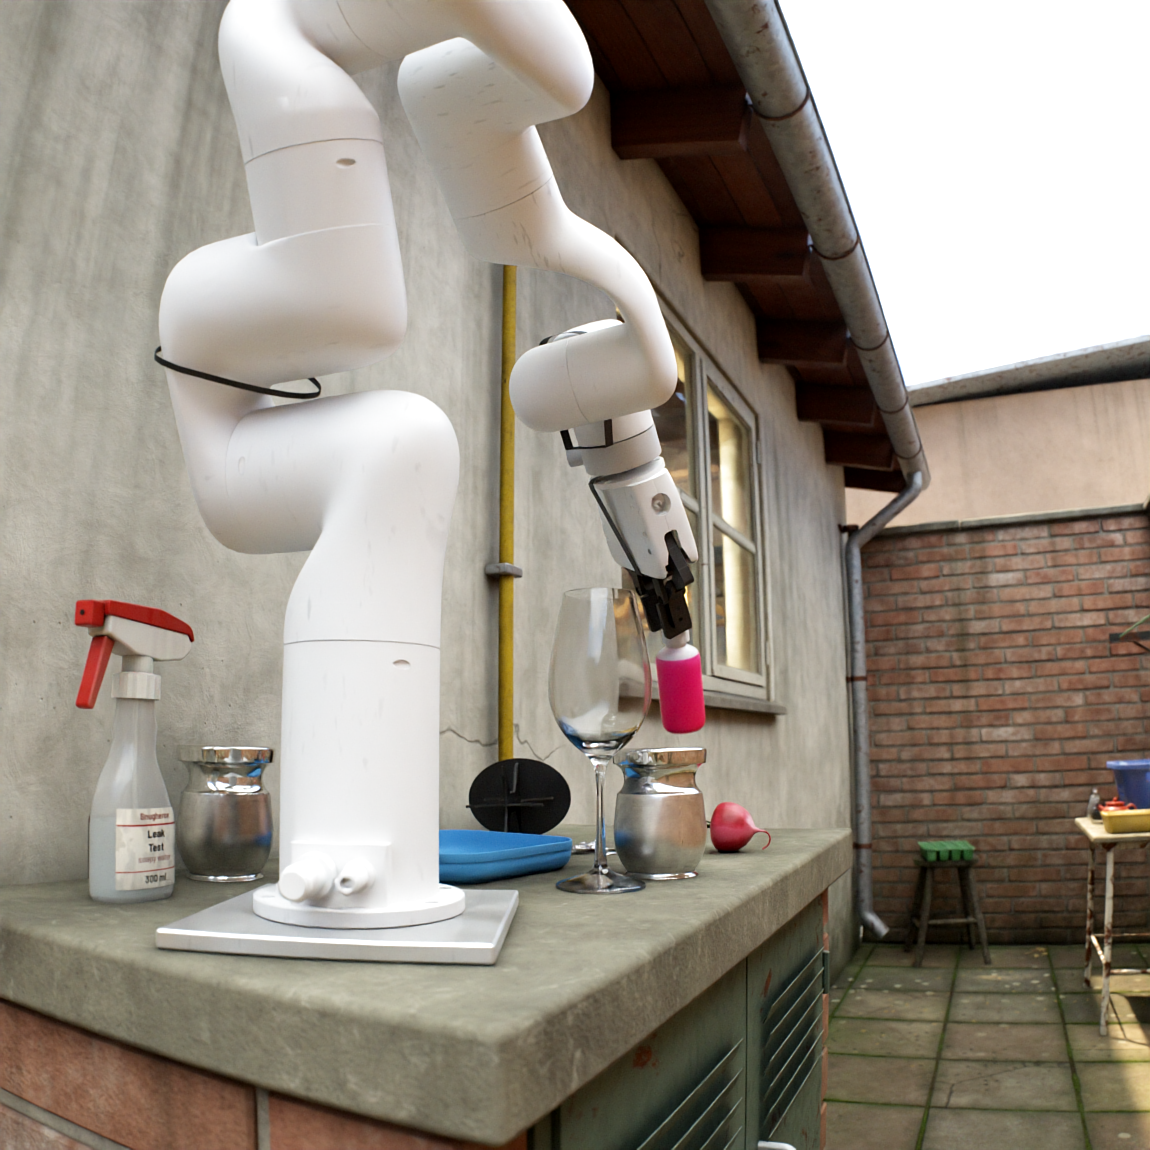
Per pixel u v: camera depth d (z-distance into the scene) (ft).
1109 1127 6.083
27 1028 1.568
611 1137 1.524
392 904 1.611
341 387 3.307
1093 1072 7.301
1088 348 15.245
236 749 2.268
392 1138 1.185
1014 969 11.315
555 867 2.586
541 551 4.683
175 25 2.586
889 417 11.245
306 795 1.630
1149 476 15.213
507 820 3.311
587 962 1.463
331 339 1.685
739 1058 2.272
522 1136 1.292
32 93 2.118
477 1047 1.098
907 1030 9.198
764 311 9.564
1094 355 15.365
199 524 2.645
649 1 5.129
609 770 5.249
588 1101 1.453
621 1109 1.572
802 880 2.717
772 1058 2.463
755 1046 2.419
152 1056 1.411
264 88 1.548
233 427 1.834
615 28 5.464
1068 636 13.080
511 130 2.028
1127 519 12.906
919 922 12.474
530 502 4.614
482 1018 1.142
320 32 1.666
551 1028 1.203
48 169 2.177
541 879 2.428
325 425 1.748
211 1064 1.284
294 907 1.550
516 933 1.704
